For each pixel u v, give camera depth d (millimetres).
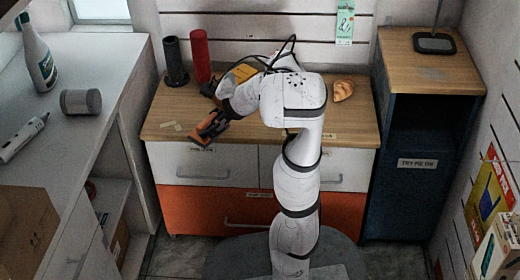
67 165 1140
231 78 1192
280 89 755
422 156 1434
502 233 911
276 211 1612
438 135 1466
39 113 1295
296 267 1125
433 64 1339
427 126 1499
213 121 1235
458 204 1444
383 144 1410
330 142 1377
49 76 1354
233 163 1475
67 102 1236
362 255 1727
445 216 1564
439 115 1538
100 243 1234
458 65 1332
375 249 1744
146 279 1683
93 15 1658
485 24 1270
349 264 1364
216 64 1672
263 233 1457
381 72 1434
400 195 1558
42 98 1346
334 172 1464
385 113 1353
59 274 1014
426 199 1560
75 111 1252
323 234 1446
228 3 1492
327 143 1381
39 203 922
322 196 1542
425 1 1448
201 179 1537
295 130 1416
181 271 1704
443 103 1555
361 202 1545
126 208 1642
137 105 1497
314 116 758
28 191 934
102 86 1379
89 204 1160
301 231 997
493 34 1216
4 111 1307
